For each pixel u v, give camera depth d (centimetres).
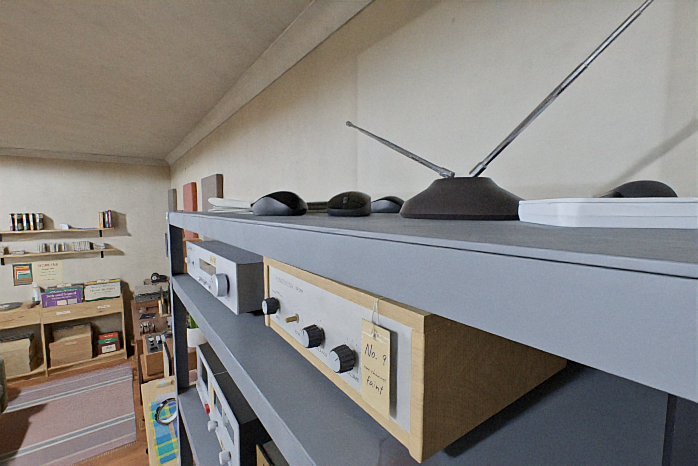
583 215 19.7
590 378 35.1
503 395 27.7
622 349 8.5
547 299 10.0
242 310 53.2
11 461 221.4
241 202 60.5
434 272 13.5
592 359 9.1
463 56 63.3
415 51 73.2
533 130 53.5
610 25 44.6
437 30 68.0
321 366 34.2
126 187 394.7
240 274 52.5
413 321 21.7
